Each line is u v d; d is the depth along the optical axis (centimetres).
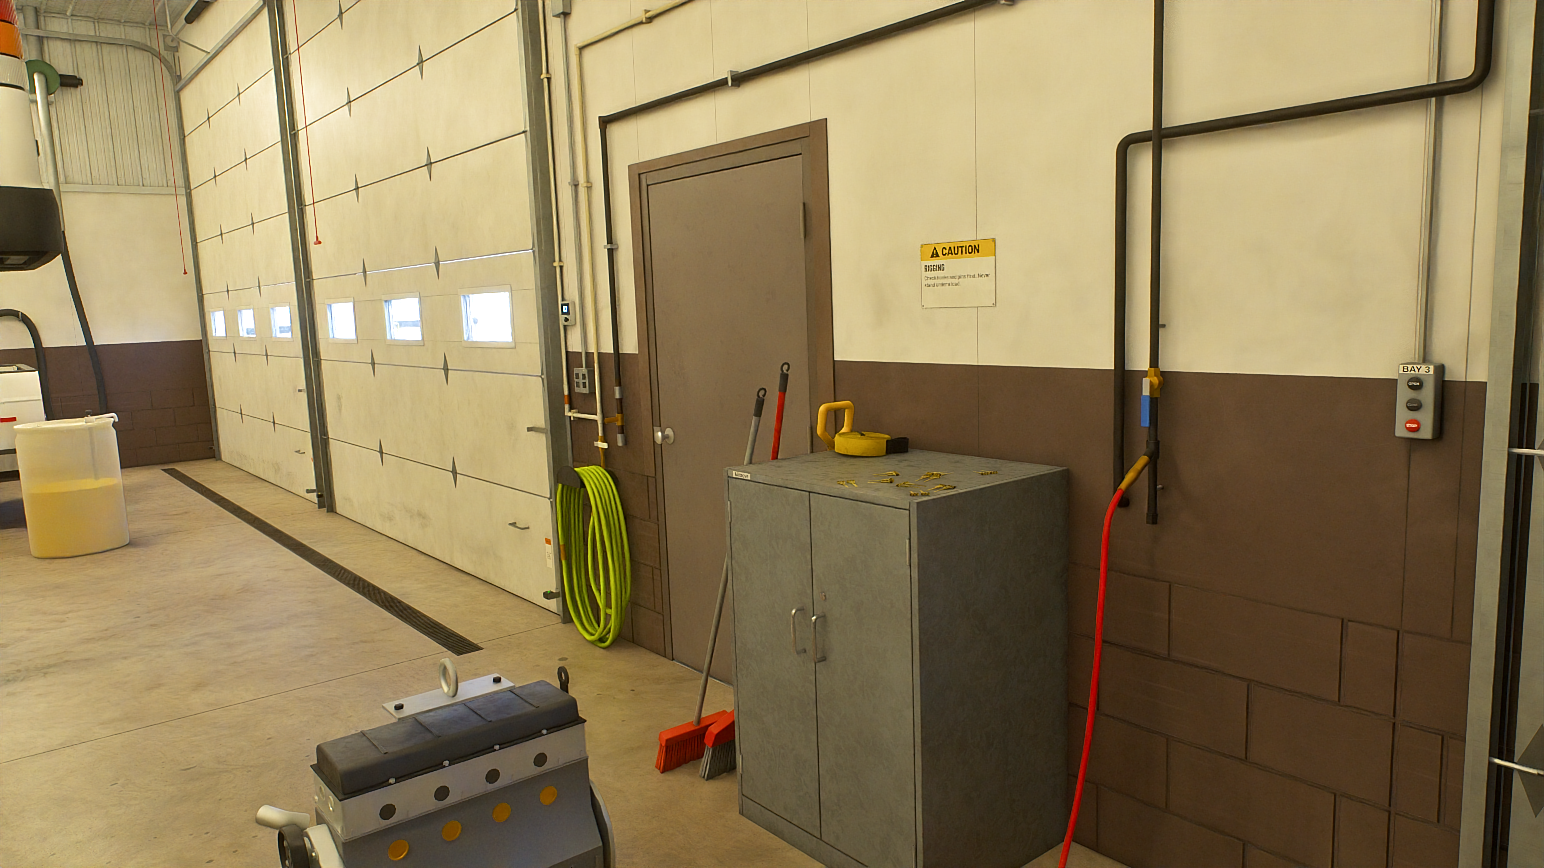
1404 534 212.5
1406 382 204.6
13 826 321.3
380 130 630.9
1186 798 258.8
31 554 703.8
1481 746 197.7
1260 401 232.6
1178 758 259.2
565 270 479.5
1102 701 275.0
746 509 290.0
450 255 569.3
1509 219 184.3
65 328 1060.0
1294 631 232.5
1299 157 219.9
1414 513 210.6
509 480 543.3
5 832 317.7
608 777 338.8
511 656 460.1
